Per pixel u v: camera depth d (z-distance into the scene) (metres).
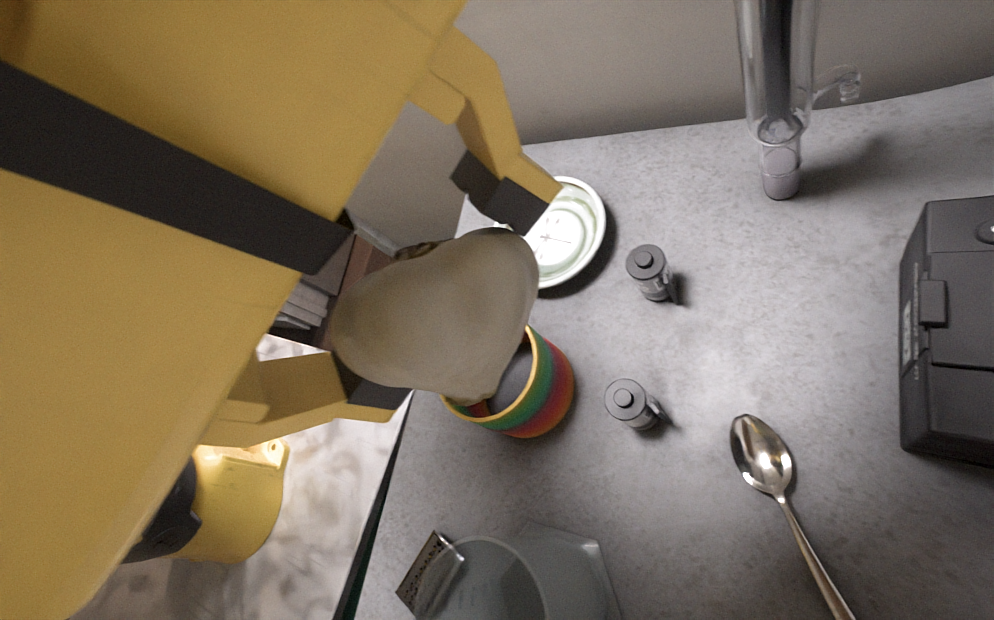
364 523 0.586
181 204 0.071
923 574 0.266
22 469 0.091
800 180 0.355
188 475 0.571
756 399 0.322
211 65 0.068
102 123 0.060
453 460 0.402
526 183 0.113
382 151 0.587
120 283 0.079
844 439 0.295
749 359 0.331
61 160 0.060
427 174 0.615
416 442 0.423
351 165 0.084
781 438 0.309
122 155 0.063
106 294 0.079
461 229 0.480
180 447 0.103
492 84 0.094
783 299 0.334
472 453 0.397
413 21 0.075
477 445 0.397
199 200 0.072
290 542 0.623
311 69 0.073
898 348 0.295
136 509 0.107
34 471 0.092
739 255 0.356
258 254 0.083
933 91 0.339
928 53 0.342
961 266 0.237
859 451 0.290
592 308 0.392
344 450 0.634
